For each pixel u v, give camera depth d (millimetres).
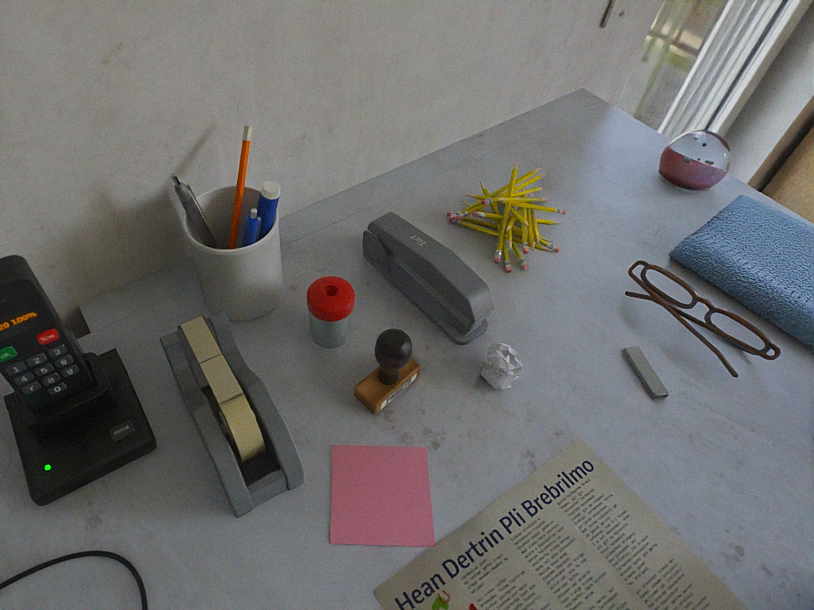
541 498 434
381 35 540
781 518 424
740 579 398
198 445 463
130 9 401
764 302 533
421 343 525
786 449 459
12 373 393
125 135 463
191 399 446
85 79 416
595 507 429
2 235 463
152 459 455
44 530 421
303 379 502
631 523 422
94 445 442
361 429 471
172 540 416
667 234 615
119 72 426
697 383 498
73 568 404
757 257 579
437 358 515
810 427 471
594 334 531
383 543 413
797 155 1599
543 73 726
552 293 563
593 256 594
